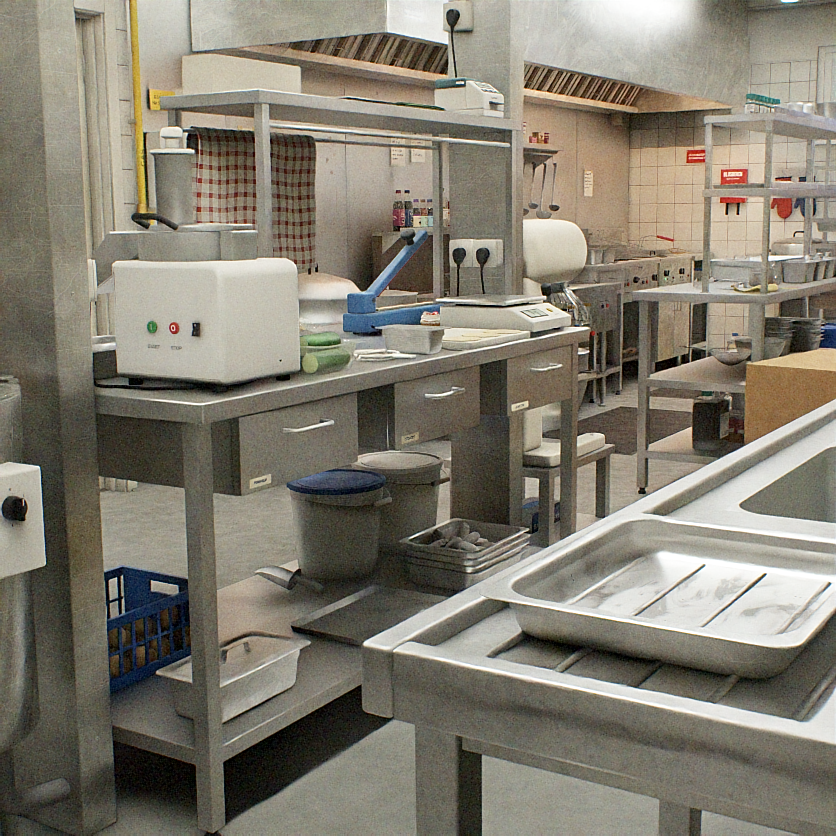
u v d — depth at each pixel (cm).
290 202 328.1
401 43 678.9
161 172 255.6
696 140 994.4
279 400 250.6
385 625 319.0
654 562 123.0
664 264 913.7
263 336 251.8
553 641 100.9
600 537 119.2
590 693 86.3
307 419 260.3
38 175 232.4
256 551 466.2
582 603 110.4
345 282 601.8
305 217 334.0
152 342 251.6
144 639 283.8
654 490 560.9
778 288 550.2
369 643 96.4
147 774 281.2
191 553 240.2
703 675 93.8
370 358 295.6
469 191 390.9
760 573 118.5
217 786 248.0
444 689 92.8
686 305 958.9
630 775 85.5
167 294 247.6
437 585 351.1
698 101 947.4
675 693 90.3
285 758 288.7
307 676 285.2
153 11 561.2
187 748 248.3
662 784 84.3
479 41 381.8
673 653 94.6
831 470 185.0
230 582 427.3
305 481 365.4
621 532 123.6
